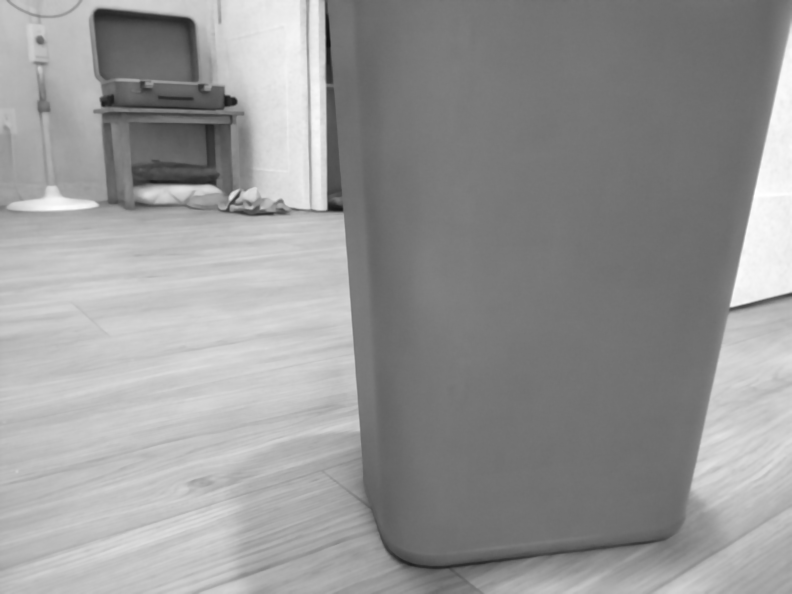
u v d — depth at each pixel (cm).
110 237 224.6
